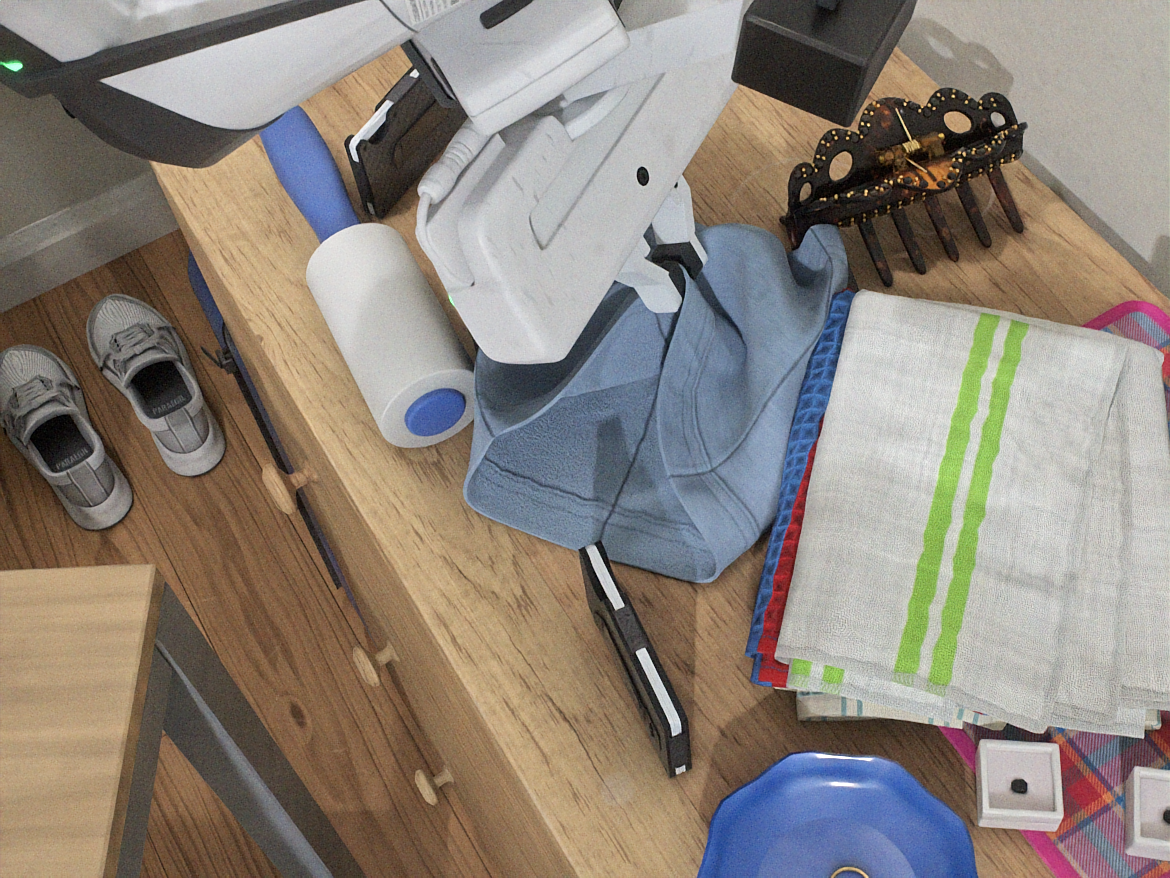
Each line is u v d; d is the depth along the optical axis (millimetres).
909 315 662
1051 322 673
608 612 601
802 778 597
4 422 1718
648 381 718
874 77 537
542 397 682
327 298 719
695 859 599
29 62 421
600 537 679
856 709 610
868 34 515
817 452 633
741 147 805
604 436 708
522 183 592
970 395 643
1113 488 634
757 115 817
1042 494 627
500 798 808
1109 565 615
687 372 698
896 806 591
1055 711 587
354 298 706
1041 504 624
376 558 758
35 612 687
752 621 627
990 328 659
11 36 399
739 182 792
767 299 677
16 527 1669
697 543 673
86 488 1606
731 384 714
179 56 465
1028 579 605
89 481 1603
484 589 672
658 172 656
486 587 673
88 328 1770
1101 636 599
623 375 717
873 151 724
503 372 705
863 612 592
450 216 583
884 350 655
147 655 680
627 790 617
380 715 1511
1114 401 656
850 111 526
